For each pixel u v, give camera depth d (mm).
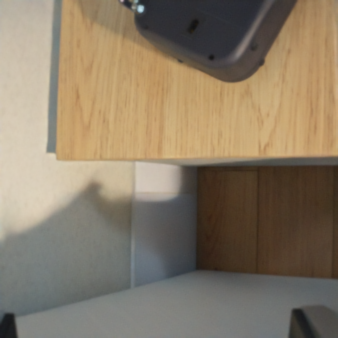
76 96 720
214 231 1157
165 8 555
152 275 1011
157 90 657
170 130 646
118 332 615
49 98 775
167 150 647
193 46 535
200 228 1174
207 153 620
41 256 757
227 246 1141
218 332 621
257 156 592
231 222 1138
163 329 634
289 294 854
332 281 971
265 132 586
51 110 779
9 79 703
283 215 1082
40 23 755
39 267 753
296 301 796
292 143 570
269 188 1099
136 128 670
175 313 721
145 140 663
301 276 1057
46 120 769
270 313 719
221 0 528
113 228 916
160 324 658
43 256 761
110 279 906
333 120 549
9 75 703
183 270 1121
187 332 621
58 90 737
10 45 703
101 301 791
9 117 704
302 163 903
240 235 1127
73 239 821
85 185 849
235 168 1139
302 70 567
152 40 563
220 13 527
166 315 708
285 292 872
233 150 604
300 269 1059
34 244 745
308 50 564
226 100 611
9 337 93
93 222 867
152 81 661
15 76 713
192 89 633
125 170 949
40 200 757
